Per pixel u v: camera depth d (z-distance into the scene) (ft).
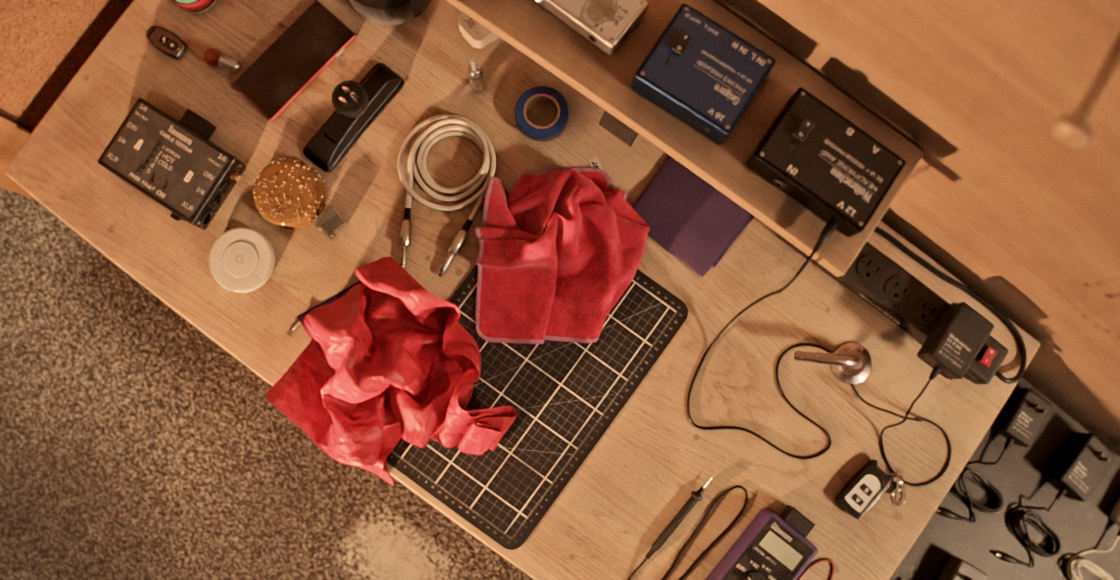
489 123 3.272
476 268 3.221
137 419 5.958
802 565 3.036
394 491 5.941
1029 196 2.434
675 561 3.142
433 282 3.223
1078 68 1.816
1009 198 2.523
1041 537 3.559
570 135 3.272
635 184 3.260
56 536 5.884
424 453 3.166
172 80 3.274
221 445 5.951
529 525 3.150
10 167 3.241
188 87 3.272
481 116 3.274
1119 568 3.551
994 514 3.566
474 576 5.901
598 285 3.132
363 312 3.088
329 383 2.981
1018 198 2.487
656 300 3.219
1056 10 1.709
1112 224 2.248
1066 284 2.732
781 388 3.197
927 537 3.556
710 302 3.228
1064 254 2.576
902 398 3.207
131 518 5.902
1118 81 1.756
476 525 3.147
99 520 5.898
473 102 3.278
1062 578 3.546
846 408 3.202
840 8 2.259
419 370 3.003
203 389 5.980
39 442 5.935
